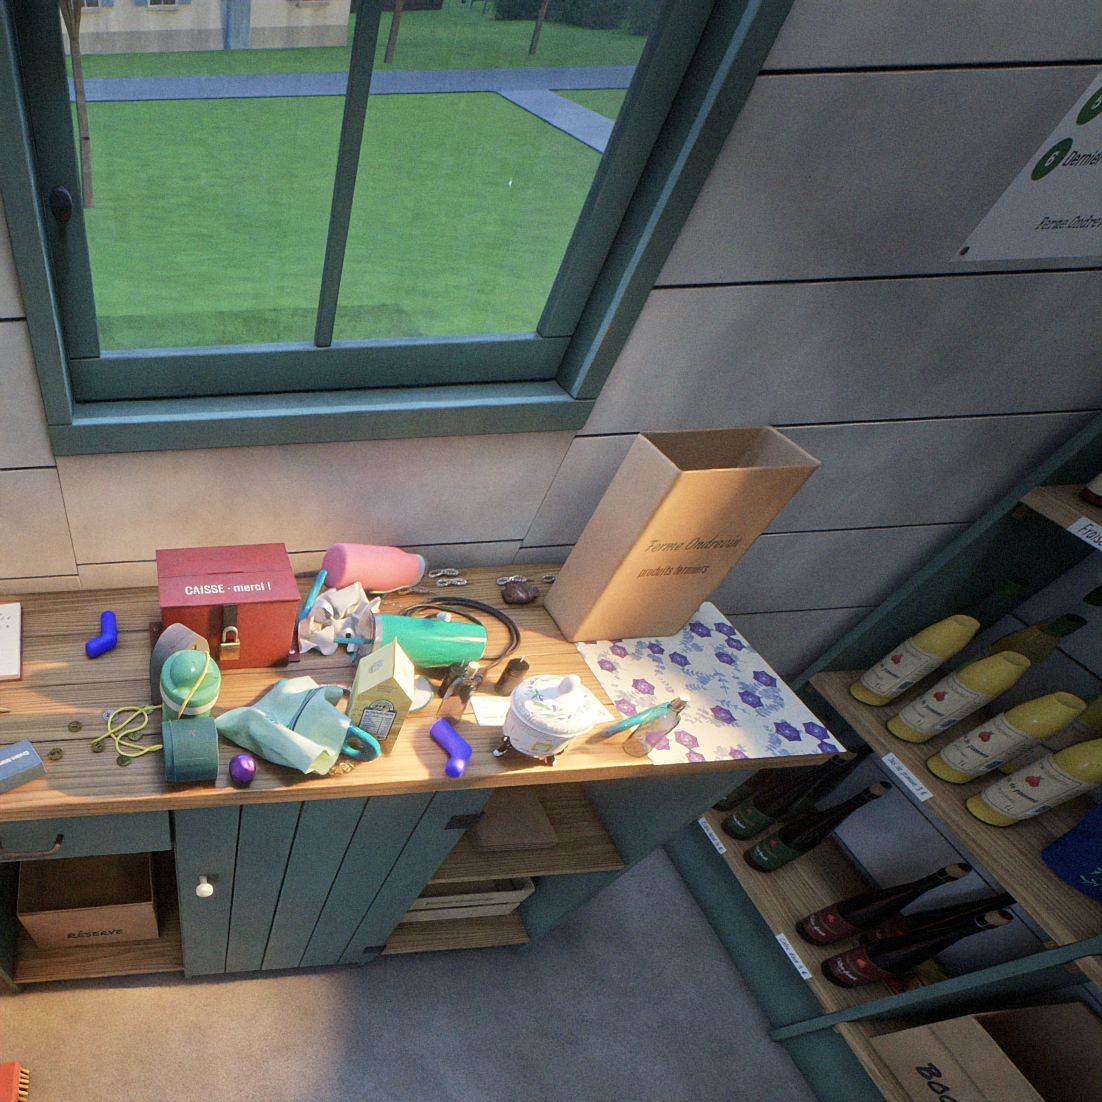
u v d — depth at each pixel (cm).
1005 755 108.1
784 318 80.3
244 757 78.7
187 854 99.1
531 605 102.7
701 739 85.1
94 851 95.8
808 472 75.3
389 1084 146.4
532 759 83.6
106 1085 147.1
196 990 160.1
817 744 84.3
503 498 98.7
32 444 86.3
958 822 111.6
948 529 110.4
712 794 100.5
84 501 93.9
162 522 97.7
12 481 90.4
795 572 116.1
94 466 89.5
